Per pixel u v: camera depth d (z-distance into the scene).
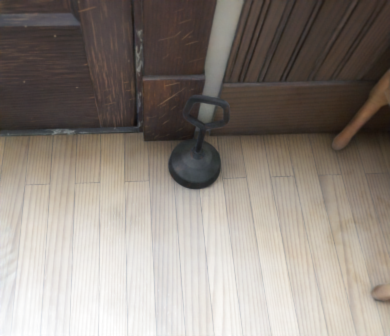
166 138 0.835
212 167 0.775
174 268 0.734
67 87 0.713
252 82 0.699
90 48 0.627
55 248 0.744
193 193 0.798
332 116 0.802
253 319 0.701
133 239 0.755
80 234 0.756
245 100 0.738
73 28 0.588
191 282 0.725
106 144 0.839
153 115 0.754
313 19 0.579
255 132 0.845
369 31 0.600
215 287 0.722
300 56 0.644
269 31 0.591
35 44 0.614
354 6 0.559
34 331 0.683
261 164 0.829
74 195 0.789
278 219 0.780
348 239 0.767
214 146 0.844
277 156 0.838
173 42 0.591
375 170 0.831
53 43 0.614
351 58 0.654
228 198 0.795
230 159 0.832
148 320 0.696
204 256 0.745
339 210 0.791
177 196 0.794
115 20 0.579
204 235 0.762
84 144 0.838
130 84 0.714
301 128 0.840
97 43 0.618
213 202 0.791
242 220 0.777
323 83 0.705
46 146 0.833
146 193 0.795
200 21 0.557
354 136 0.864
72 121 0.813
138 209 0.781
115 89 0.725
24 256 0.736
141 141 0.844
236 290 0.721
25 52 0.629
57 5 0.562
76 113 0.788
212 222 0.774
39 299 0.705
